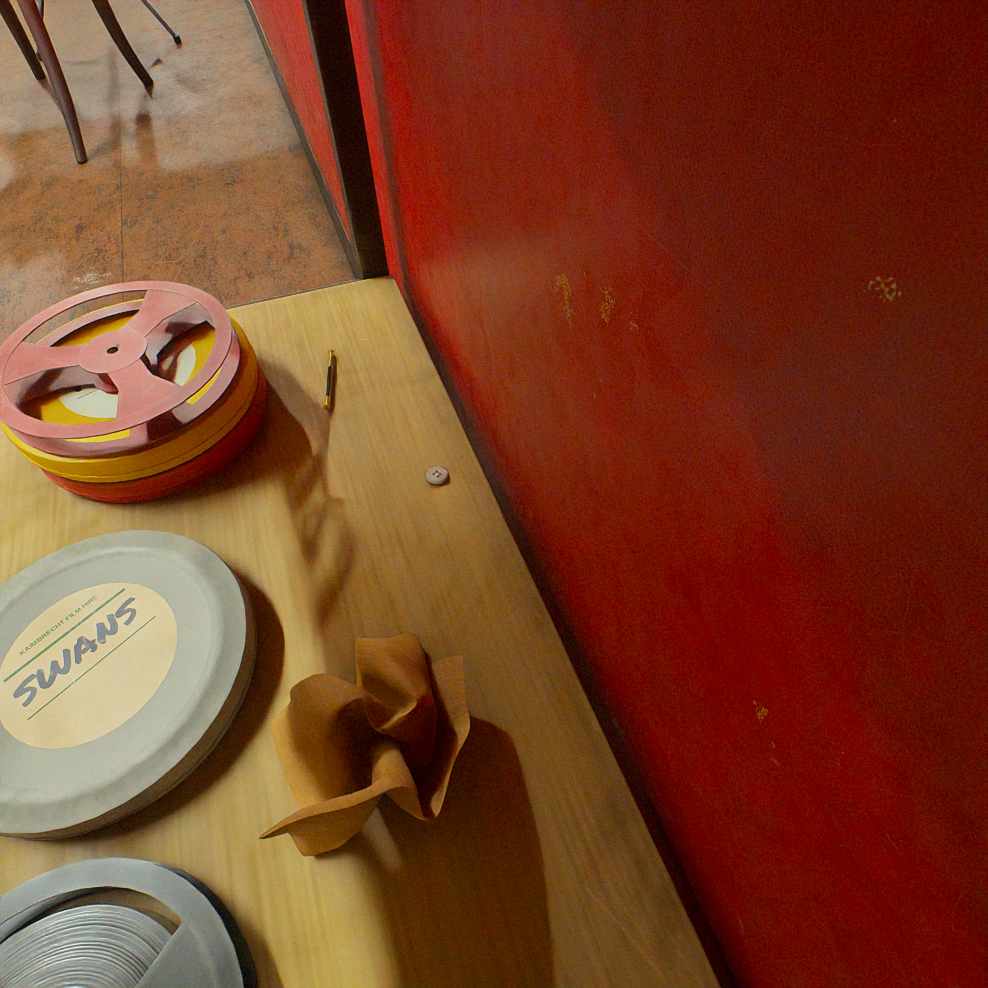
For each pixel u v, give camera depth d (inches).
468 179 13.80
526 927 12.24
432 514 18.18
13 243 50.32
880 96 4.32
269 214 53.09
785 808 8.51
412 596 16.58
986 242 3.95
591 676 16.19
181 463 17.81
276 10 46.26
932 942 6.41
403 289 27.30
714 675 9.39
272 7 48.78
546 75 8.90
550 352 12.05
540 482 15.42
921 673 5.50
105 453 16.49
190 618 15.05
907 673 5.66
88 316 19.94
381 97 19.99
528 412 14.64
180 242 50.48
